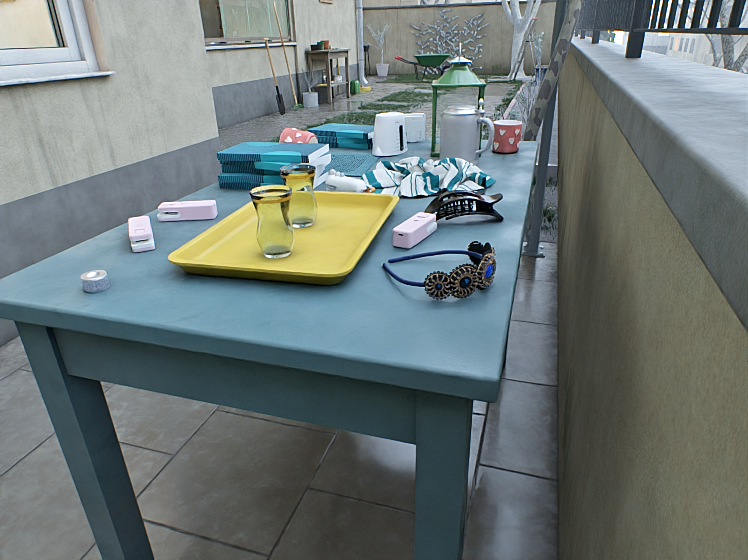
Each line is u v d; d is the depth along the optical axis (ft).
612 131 3.328
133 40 7.926
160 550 3.811
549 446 4.669
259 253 2.517
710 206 1.073
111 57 7.567
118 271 2.385
